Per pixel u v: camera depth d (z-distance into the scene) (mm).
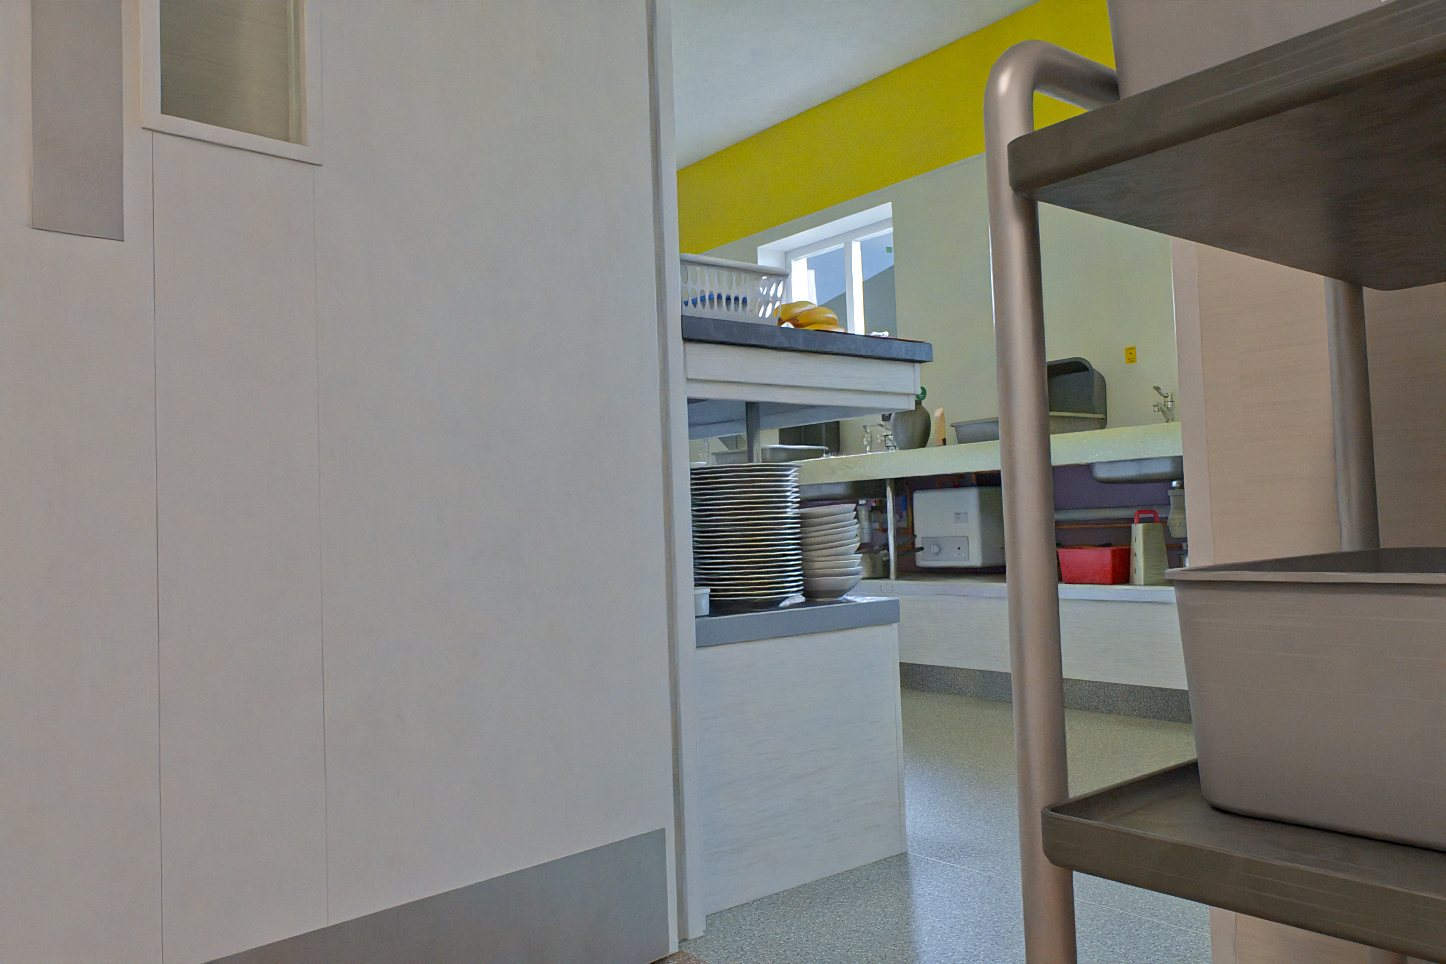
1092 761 2860
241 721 1228
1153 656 3418
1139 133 473
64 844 1099
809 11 4386
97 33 1165
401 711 1365
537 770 1501
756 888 1902
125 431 1162
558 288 1577
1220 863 445
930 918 1781
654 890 1633
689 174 6189
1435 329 835
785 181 5557
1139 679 3455
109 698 1136
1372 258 697
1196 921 1725
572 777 1542
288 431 1286
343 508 1328
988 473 4403
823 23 4496
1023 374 544
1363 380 796
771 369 1929
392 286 1392
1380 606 478
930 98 4814
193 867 1183
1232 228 609
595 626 1587
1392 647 475
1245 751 527
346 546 1328
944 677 4063
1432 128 457
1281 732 514
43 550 1102
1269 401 932
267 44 1412
